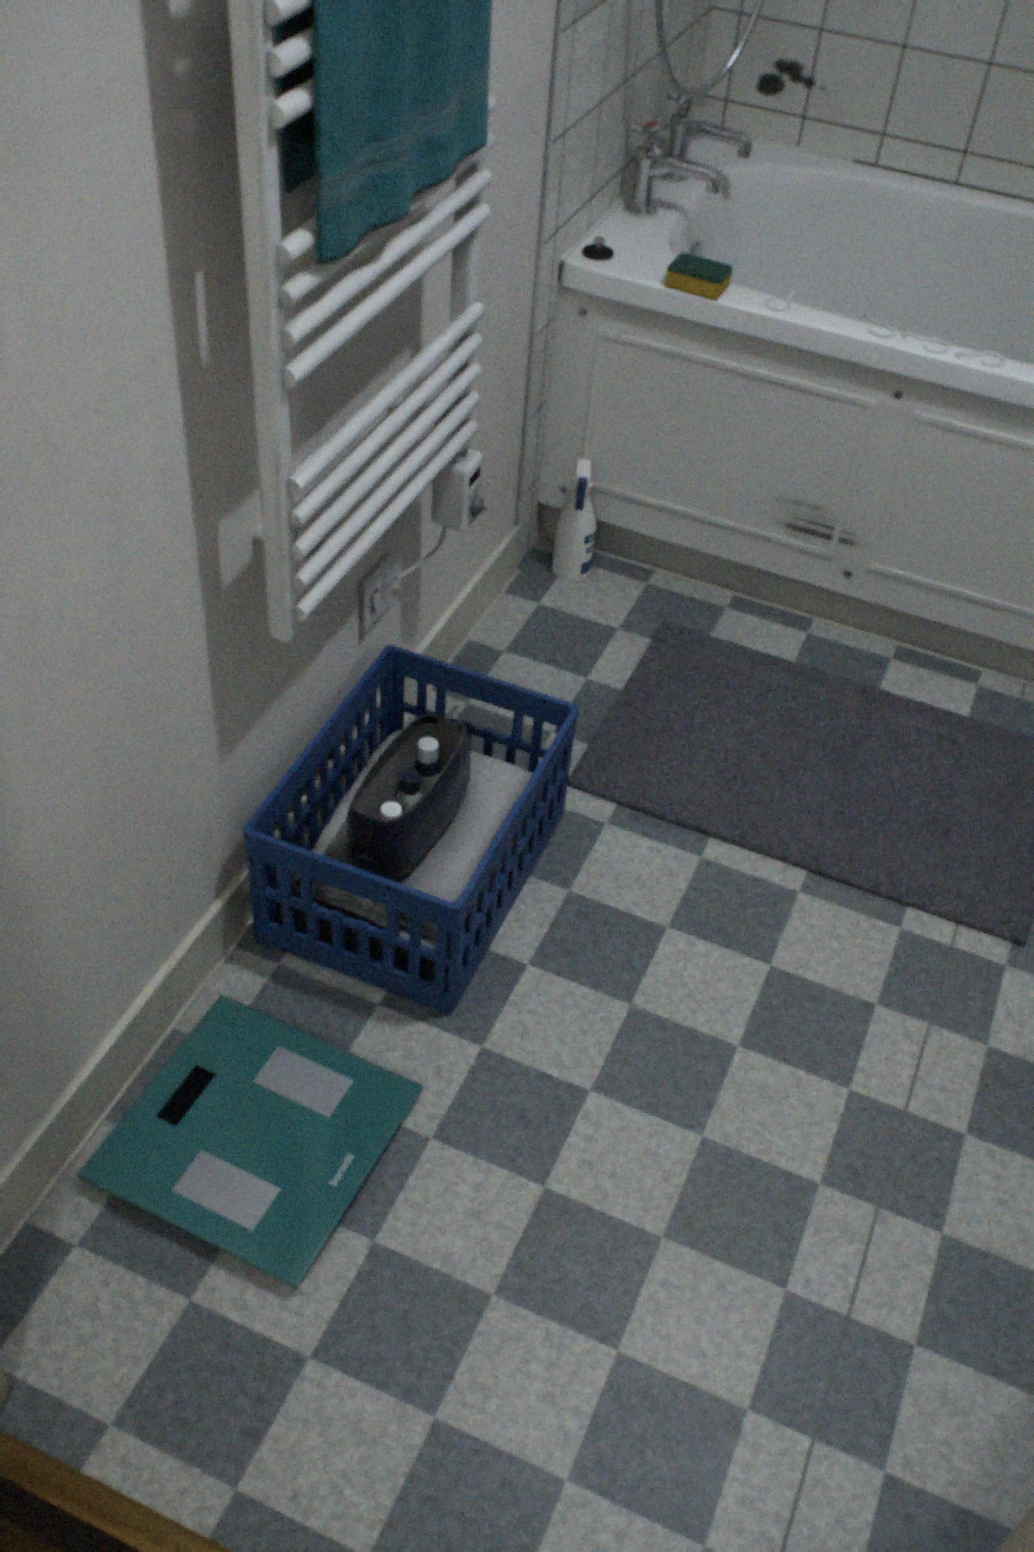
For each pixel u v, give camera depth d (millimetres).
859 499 2378
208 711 1709
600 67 2197
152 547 1473
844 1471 1524
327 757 2010
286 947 1960
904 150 2654
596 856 2138
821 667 2492
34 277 1171
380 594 2061
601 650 2486
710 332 2300
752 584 2601
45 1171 1678
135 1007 1770
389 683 2149
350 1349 1584
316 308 1433
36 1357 1555
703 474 2469
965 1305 1667
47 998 1578
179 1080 1784
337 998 1922
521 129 2009
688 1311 1640
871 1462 1533
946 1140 1825
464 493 1995
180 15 1234
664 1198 1741
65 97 1136
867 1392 1587
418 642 2309
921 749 2339
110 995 1715
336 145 1324
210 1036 1834
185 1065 1800
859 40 2569
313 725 2020
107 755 1526
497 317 2161
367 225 1445
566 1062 1872
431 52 1445
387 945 1865
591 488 2581
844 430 2312
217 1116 1751
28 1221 1666
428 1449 1513
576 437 2526
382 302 1554
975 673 2508
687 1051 1897
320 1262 1654
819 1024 1943
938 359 2164
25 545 1277
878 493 2358
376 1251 1668
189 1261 1644
